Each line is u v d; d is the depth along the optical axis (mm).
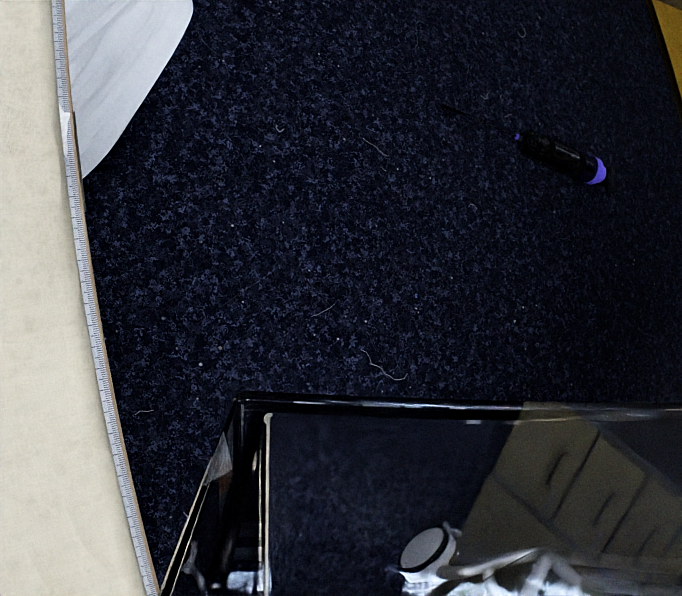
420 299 1507
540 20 1888
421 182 1548
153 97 1225
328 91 1438
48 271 279
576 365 1776
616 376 1874
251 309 1288
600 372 1833
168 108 1239
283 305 1325
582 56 1982
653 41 2277
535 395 1675
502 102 1736
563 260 1792
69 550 269
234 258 1281
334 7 1475
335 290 1392
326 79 1439
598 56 2035
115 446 343
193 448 1196
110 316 1143
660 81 2253
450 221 1581
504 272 1660
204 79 1285
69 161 345
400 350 1462
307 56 1420
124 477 343
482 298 1609
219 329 1249
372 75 1509
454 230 1585
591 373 1809
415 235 1520
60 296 281
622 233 1967
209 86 1289
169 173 1228
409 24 1592
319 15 1450
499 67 1750
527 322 1686
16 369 267
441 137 1599
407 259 1500
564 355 1752
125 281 1164
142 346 1168
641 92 2157
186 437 1191
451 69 1649
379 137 1498
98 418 286
